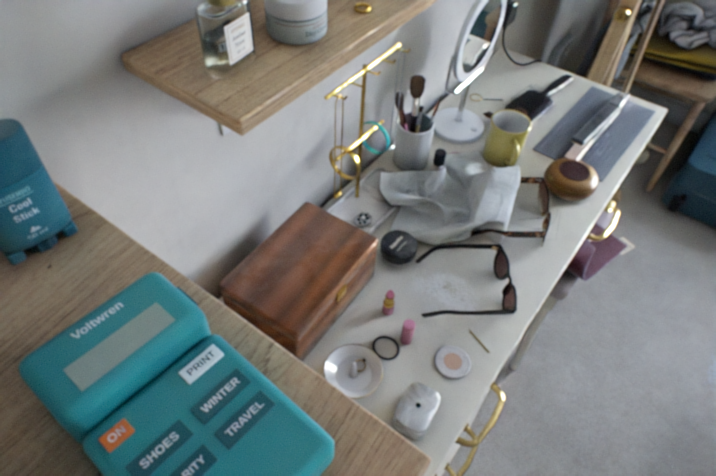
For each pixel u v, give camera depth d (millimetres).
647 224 2115
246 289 808
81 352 358
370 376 828
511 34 1531
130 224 686
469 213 1049
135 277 462
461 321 904
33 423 380
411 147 1087
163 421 351
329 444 347
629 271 1961
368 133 975
